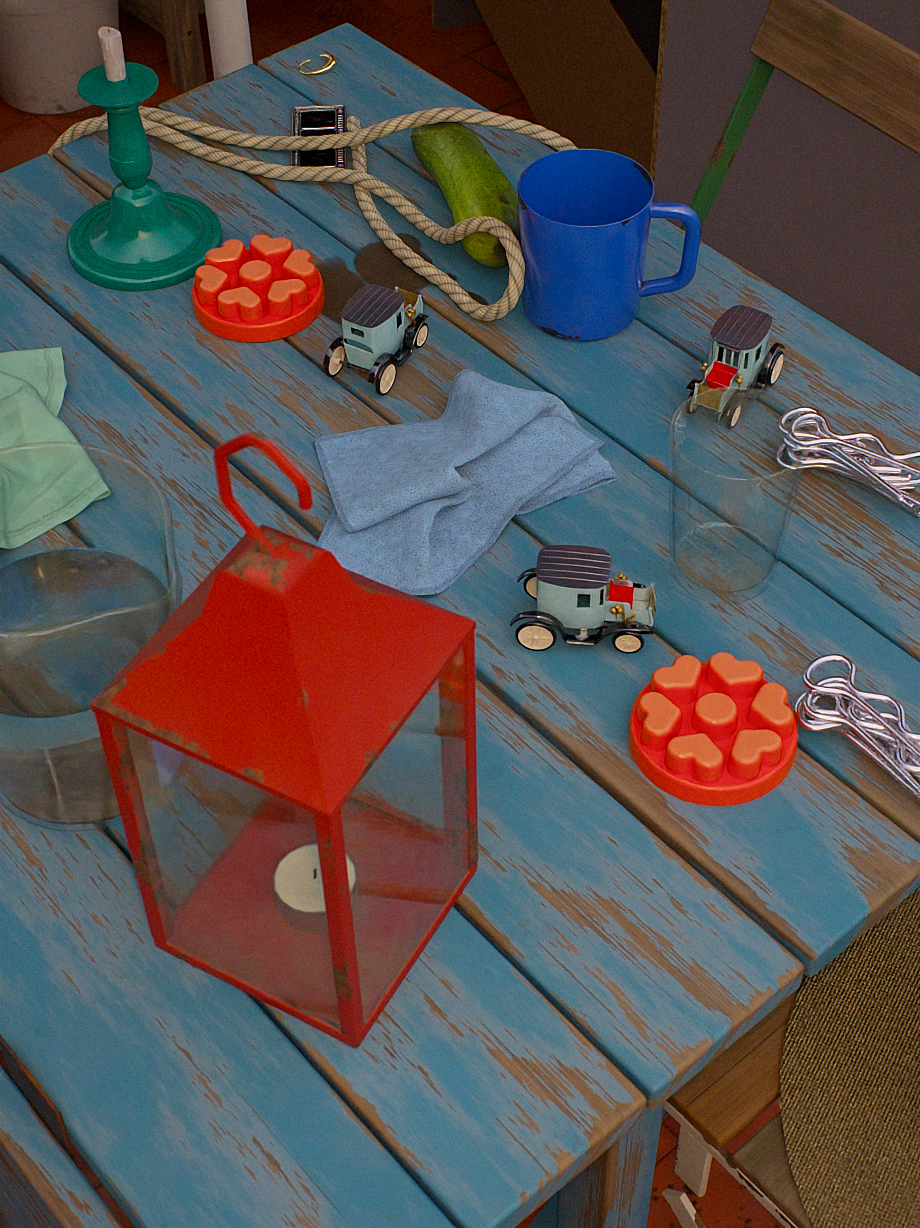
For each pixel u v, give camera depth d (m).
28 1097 0.809
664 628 0.965
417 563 0.982
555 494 1.031
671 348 1.123
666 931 0.837
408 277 1.175
